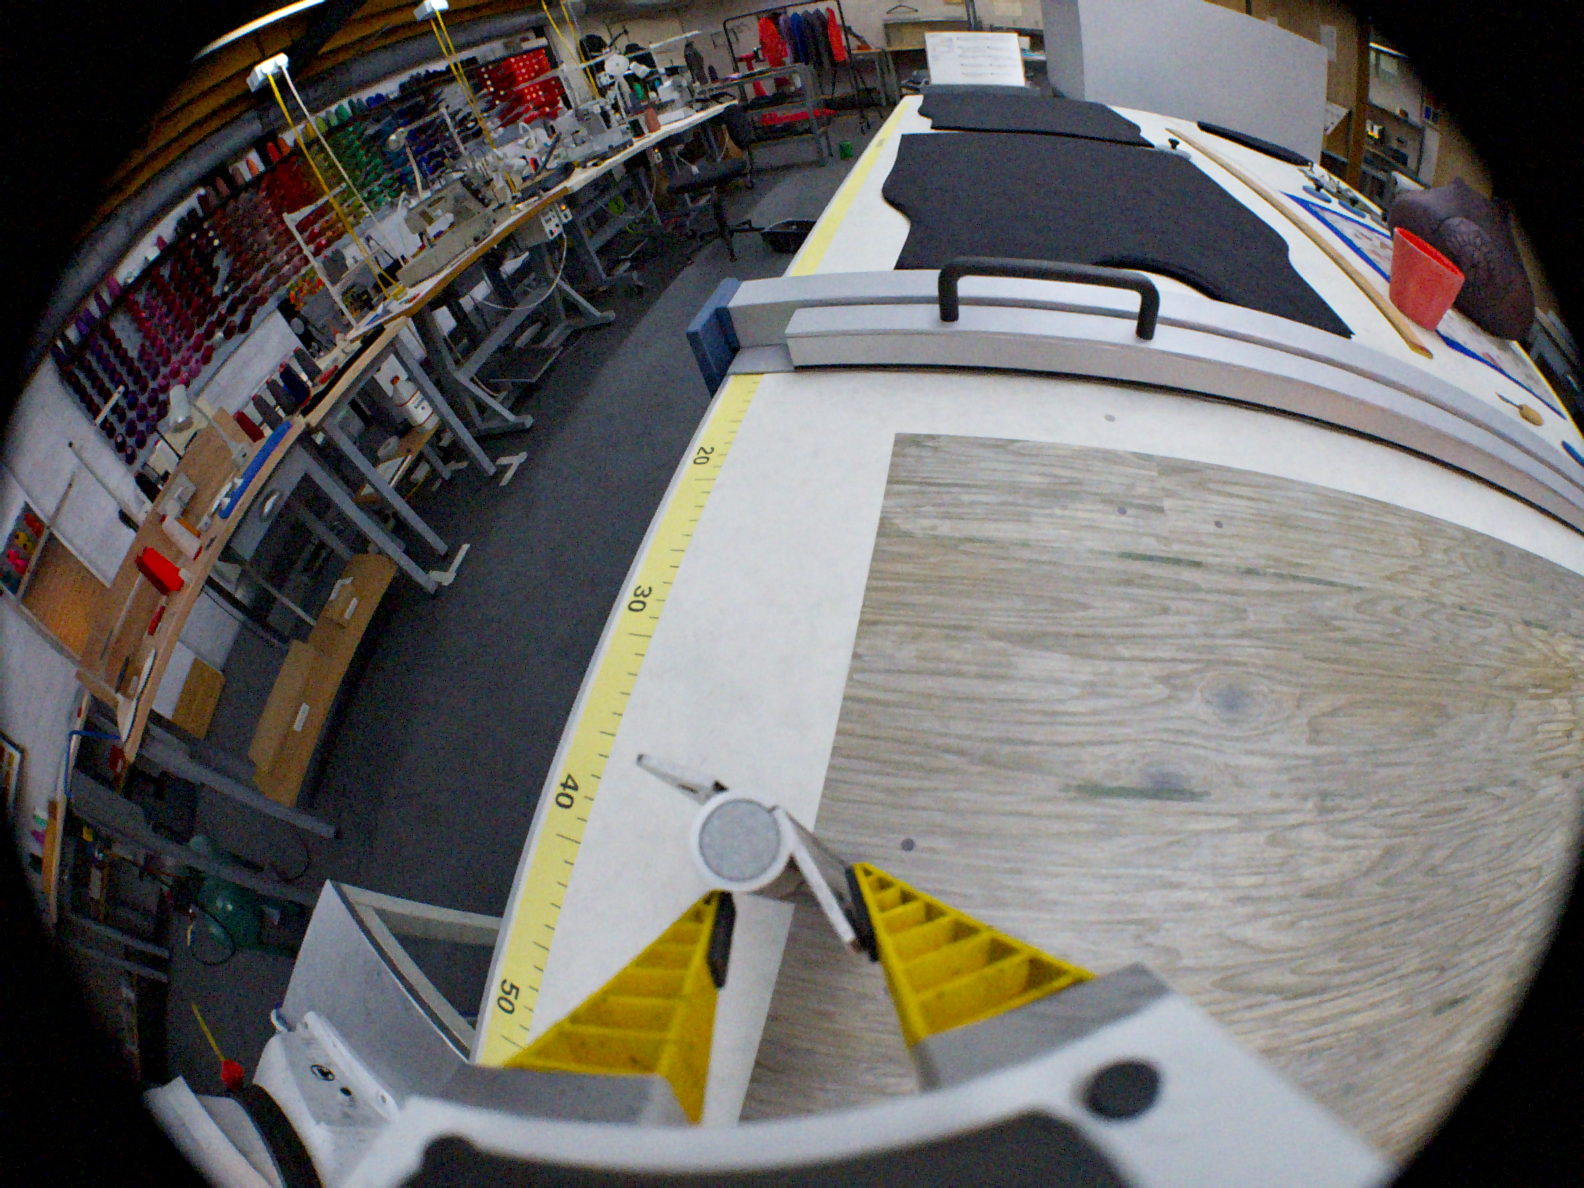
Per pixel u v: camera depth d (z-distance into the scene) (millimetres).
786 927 178
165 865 685
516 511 1773
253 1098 124
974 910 167
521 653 1428
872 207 506
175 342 1214
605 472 1757
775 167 3715
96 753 986
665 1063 52
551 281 2075
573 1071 50
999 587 230
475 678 1420
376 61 1414
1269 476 227
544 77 1828
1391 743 142
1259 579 201
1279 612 190
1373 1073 70
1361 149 1108
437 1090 239
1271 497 220
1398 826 124
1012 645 215
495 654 1449
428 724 1373
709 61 5071
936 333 290
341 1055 243
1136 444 258
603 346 2304
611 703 242
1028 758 191
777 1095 143
